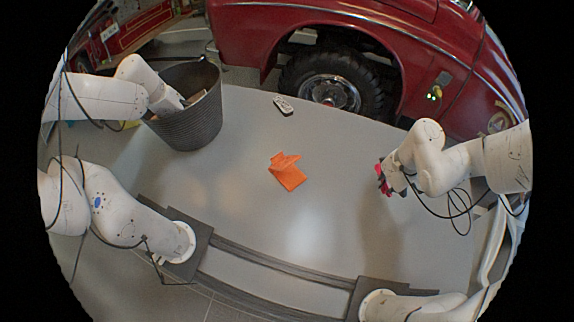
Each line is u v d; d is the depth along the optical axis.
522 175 0.077
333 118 0.792
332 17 0.782
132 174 0.626
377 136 0.750
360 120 0.794
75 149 1.547
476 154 0.240
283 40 1.467
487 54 0.489
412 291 0.411
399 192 0.497
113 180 0.265
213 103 0.584
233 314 0.932
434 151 0.282
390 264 0.489
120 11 1.239
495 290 0.058
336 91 1.265
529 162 0.055
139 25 1.710
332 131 0.753
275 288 0.461
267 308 0.407
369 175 0.652
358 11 0.722
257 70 2.197
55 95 0.099
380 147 0.720
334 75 1.133
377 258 0.502
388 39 0.774
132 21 1.542
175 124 0.518
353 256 0.508
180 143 0.617
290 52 1.498
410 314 0.163
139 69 0.308
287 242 0.531
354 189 0.623
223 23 0.947
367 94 1.148
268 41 1.008
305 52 1.086
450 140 1.151
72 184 0.152
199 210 0.571
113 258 1.004
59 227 0.102
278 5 0.790
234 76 2.128
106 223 0.203
